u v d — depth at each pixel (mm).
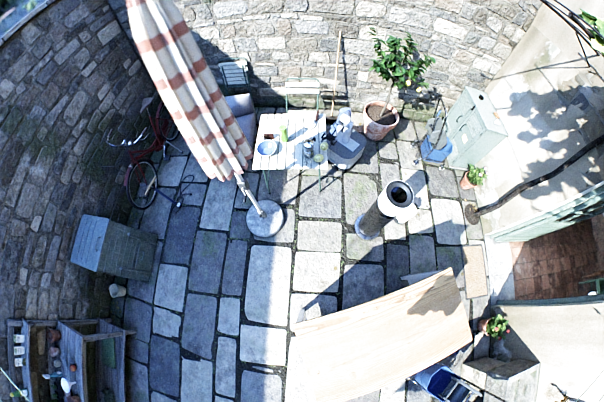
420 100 2705
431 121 2235
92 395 1111
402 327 1198
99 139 1698
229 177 1144
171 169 2627
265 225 2297
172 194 2481
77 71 1151
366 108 2643
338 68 2397
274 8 1662
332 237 2338
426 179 2669
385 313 1236
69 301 1252
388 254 2276
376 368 1094
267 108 3073
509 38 1443
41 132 931
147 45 445
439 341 1149
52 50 770
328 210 2459
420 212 2480
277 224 2314
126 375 1528
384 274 2191
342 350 1144
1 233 581
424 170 2723
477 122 2086
